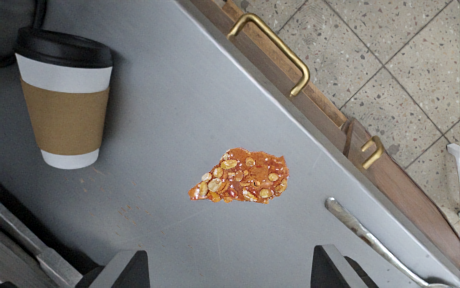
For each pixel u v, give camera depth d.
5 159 0.214
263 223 0.240
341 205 0.231
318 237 0.246
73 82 0.151
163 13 0.181
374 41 0.996
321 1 0.946
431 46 1.004
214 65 0.196
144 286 0.068
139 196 0.230
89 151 0.187
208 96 0.203
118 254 0.063
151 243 0.246
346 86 1.048
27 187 0.225
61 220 0.238
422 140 1.124
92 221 0.238
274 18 0.961
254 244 0.247
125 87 0.198
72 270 0.222
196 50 0.192
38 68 0.134
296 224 0.241
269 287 0.264
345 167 0.227
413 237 0.248
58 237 0.245
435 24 0.978
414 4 0.954
